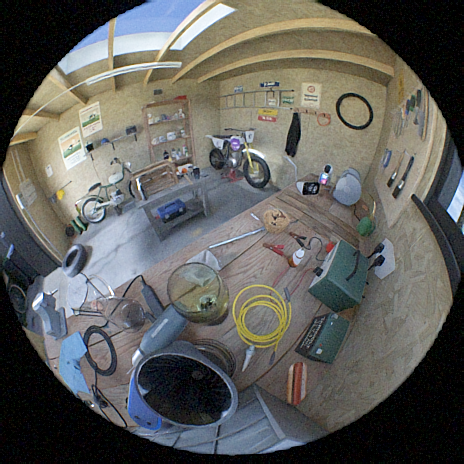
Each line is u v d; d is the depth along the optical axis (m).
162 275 0.358
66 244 1.202
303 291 0.322
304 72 0.916
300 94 1.239
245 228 0.514
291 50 0.513
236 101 2.128
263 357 0.196
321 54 0.358
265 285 0.347
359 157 1.137
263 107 1.818
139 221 1.826
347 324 0.164
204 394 0.066
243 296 0.324
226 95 2.106
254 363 0.186
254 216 0.557
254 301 0.313
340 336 0.148
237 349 0.216
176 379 0.081
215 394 0.063
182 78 1.528
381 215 0.426
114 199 1.785
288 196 0.676
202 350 0.153
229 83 1.909
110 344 0.150
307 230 0.505
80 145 1.014
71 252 1.090
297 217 0.549
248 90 1.778
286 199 0.653
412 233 0.138
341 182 0.581
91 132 1.064
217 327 0.259
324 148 1.509
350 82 0.564
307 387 0.103
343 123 1.044
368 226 0.420
